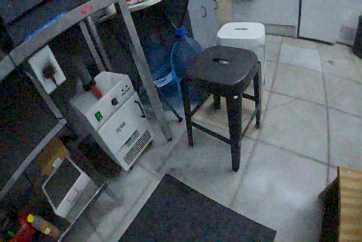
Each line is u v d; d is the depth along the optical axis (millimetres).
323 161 637
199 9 1323
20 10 330
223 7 1917
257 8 1656
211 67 648
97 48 1020
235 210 651
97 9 458
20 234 426
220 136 720
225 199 701
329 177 572
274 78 1190
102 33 1072
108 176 967
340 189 365
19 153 733
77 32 917
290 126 852
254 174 739
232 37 820
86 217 787
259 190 677
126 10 578
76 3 502
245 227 583
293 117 887
